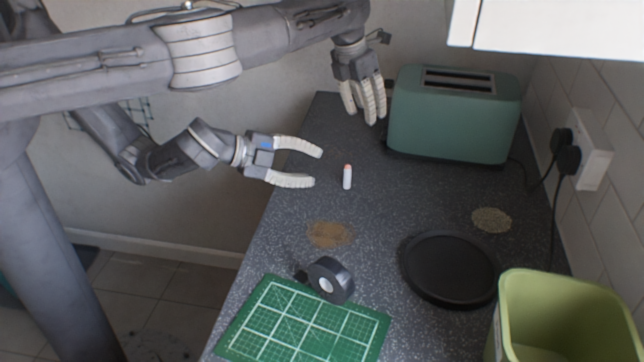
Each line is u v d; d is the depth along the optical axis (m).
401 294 0.791
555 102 1.038
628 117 0.704
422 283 0.790
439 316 0.755
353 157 1.119
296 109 1.463
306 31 0.693
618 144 0.725
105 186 1.862
